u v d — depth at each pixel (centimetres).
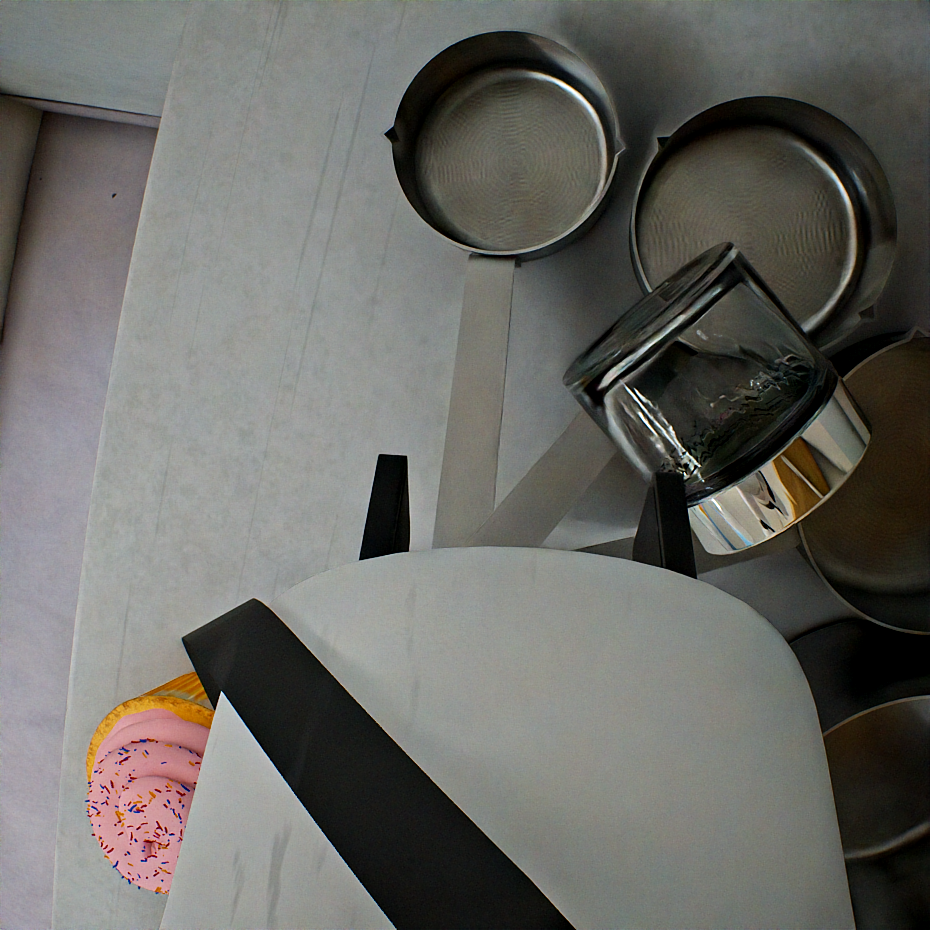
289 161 23.0
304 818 7.4
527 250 19.6
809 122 19.1
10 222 119.1
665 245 21.6
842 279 21.0
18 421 126.6
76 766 27.3
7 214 117.9
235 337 24.0
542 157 21.8
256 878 7.1
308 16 22.3
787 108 18.7
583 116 21.5
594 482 22.9
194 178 23.5
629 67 21.1
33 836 139.3
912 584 21.8
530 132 21.7
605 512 23.0
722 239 21.4
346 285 23.3
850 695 18.1
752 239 21.2
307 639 8.9
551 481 19.6
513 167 22.0
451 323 22.9
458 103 21.9
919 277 20.7
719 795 7.5
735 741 8.0
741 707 8.3
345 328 23.4
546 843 6.9
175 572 25.5
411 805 6.4
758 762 7.9
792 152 20.7
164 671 26.1
